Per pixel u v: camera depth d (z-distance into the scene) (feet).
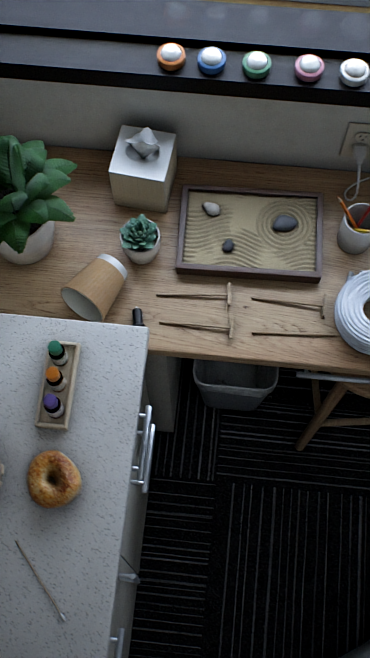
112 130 5.483
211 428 7.471
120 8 5.192
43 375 4.462
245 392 6.697
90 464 4.342
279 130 5.286
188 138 5.478
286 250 5.317
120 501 4.268
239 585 6.956
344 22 5.139
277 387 7.614
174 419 7.391
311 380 7.015
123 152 5.197
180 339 5.167
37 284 5.317
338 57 4.870
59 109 5.322
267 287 5.299
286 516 7.170
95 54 4.889
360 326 4.999
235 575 6.987
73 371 4.469
